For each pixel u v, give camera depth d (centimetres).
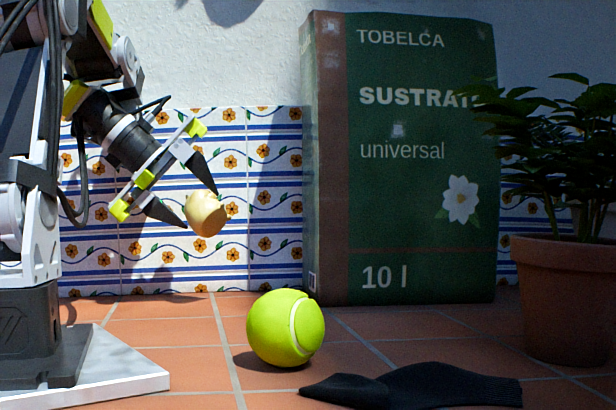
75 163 84.3
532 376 41.8
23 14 41.9
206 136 82.3
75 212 55.3
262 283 87.1
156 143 70.3
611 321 41.0
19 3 42.1
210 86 81.7
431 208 68.5
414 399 38.4
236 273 87.0
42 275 45.6
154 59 81.2
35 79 47.2
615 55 74.5
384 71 64.8
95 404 41.6
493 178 67.0
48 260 46.7
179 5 79.0
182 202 84.8
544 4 74.0
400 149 67.0
